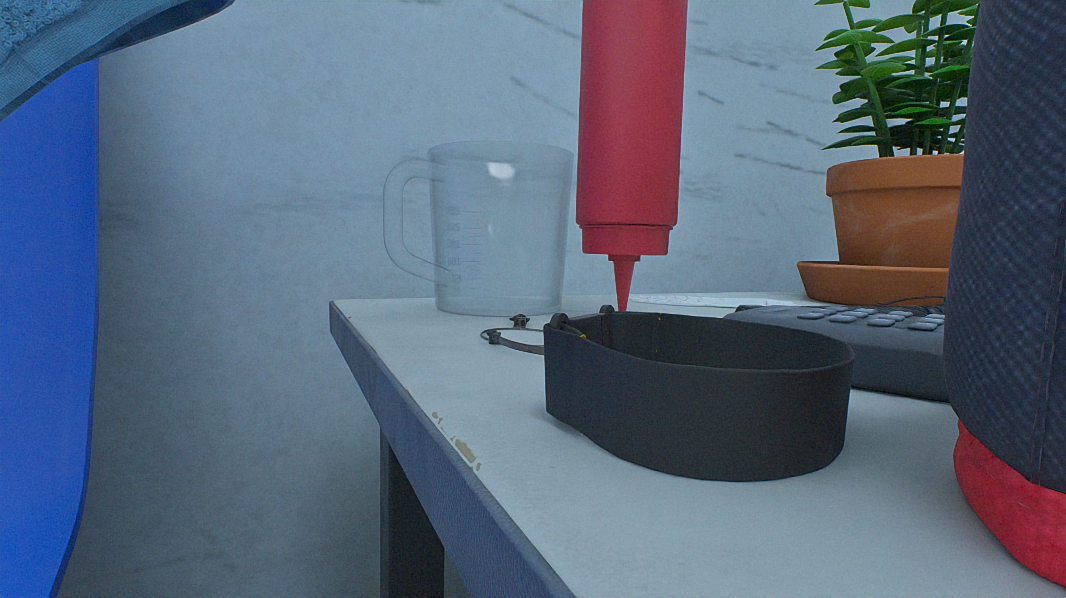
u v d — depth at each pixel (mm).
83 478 275
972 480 90
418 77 455
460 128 472
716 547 79
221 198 410
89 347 290
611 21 276
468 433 123
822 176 632
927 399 160
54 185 295
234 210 414
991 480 84
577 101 510
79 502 269
